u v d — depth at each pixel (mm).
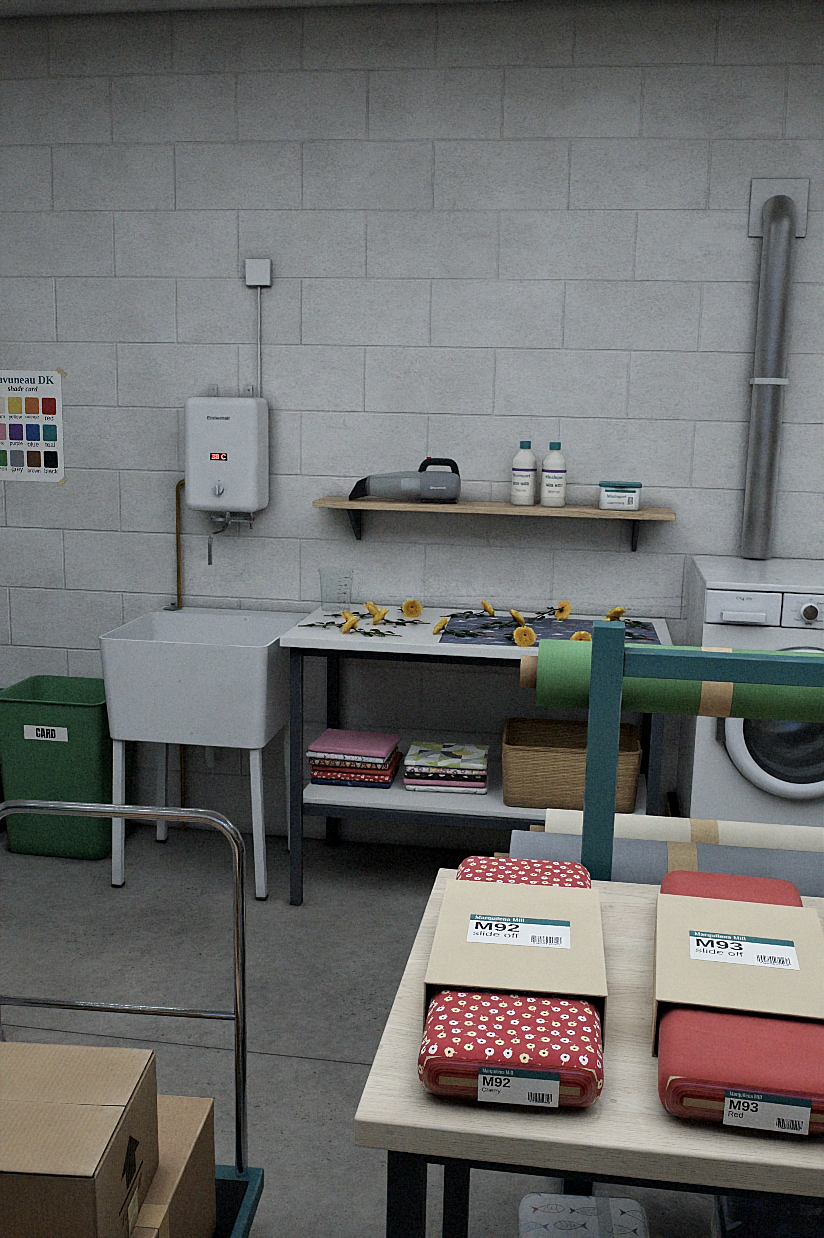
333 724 4241
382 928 3677
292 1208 2398
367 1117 1232
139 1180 1747
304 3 3824
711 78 3716
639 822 2209
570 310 3914
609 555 4045
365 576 4188
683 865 1997
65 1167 1542
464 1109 1249
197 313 4104
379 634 3651
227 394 4141
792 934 1510
